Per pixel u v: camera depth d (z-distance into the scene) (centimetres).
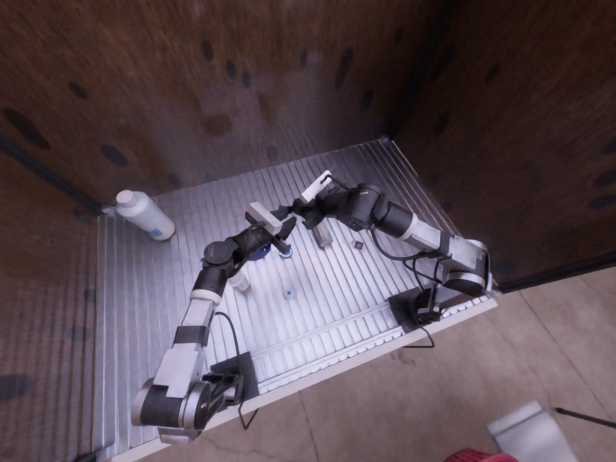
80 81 60.9
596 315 156.8
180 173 97.7
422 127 101.0
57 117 66.0
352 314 83.2
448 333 150.0
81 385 68.3
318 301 84.9
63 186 81.7
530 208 71.0
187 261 90.6
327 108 94.5
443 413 131.3
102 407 69.9
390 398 134.0
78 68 58.6
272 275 88.8
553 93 58.7
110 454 64.1
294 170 111.8
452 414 131.2
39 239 69.3
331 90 88.0
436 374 139.7
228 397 54.5
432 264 92.1
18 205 66.2
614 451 125.5
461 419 130.3
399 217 41.6
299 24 66.4
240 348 77.6
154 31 57.4
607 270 171.3
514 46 63.2
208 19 58.9
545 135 62.6
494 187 79.4
